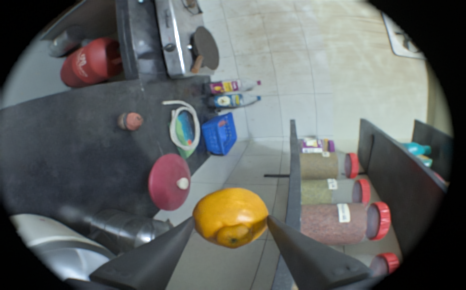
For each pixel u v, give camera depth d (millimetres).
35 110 257
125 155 510
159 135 663
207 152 1033
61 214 296
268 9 796
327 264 55
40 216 221
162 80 671
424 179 253
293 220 242
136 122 480
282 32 855
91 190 389
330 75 900
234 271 356
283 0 737
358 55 783
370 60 770
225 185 762
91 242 211
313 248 74
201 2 856
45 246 133
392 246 290
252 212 152
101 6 597
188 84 856
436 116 716
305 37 832
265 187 706
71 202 329
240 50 975
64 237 172
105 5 603
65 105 327
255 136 1209
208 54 737
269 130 1164
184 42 626
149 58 588
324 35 790
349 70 847
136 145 555
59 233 177
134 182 536
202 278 342
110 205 437
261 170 841
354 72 842
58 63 862
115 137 477
